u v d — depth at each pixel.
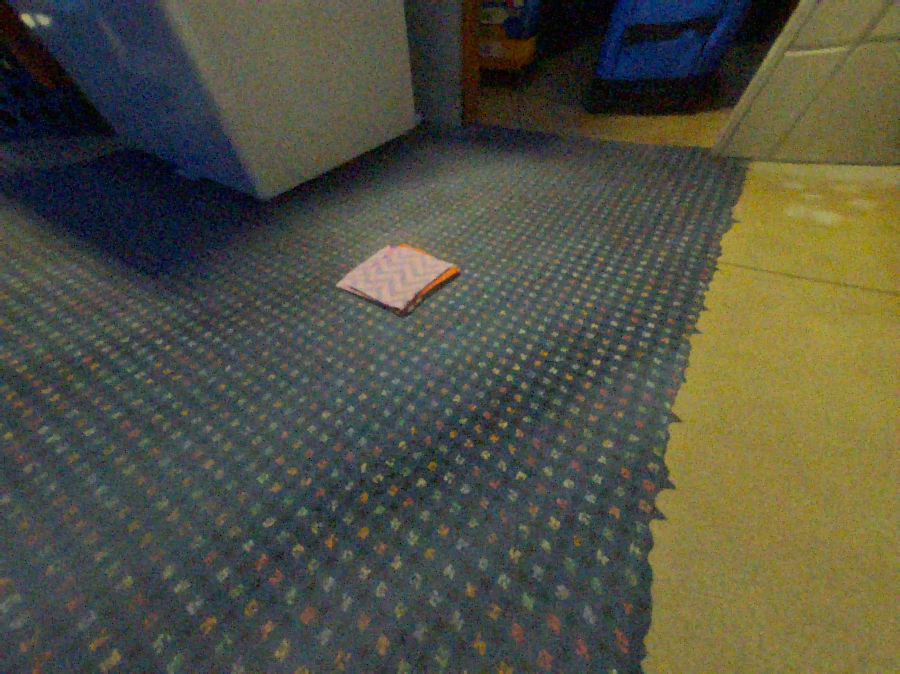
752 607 0.332
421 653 0.310
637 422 0.445
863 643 0.322
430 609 0.328
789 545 0.362
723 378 0.491
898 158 0.838
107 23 0.775
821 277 0.621
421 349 0.547
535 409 0.463
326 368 0.529
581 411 0.458
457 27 1.112
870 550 0.362
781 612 0.330
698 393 0.476
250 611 0.337
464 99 1.235
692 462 0.414
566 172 0.977
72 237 0.816
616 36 1.147
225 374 0.531
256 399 0.496
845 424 0.444
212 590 0.351
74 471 0.443
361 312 0.615
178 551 0.375
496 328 0.572
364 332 0.580
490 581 0.339
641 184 0.896
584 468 0.407
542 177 0.966
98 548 0.385
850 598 0.339
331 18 0.884
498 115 1.372
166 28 0.677
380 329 0.583
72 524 0.403
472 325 0.579
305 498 0.399
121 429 0.477
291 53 0.833
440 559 0.352
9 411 0.508
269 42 0.792
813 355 0.513
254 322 0.609
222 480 0.420
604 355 0.522
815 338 0.533
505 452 0.423
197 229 0.838
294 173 0.934
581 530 0.365
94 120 1.318
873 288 0.596
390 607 0.331
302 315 0.616
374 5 0.968
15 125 1.291
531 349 0.536
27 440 0.476
